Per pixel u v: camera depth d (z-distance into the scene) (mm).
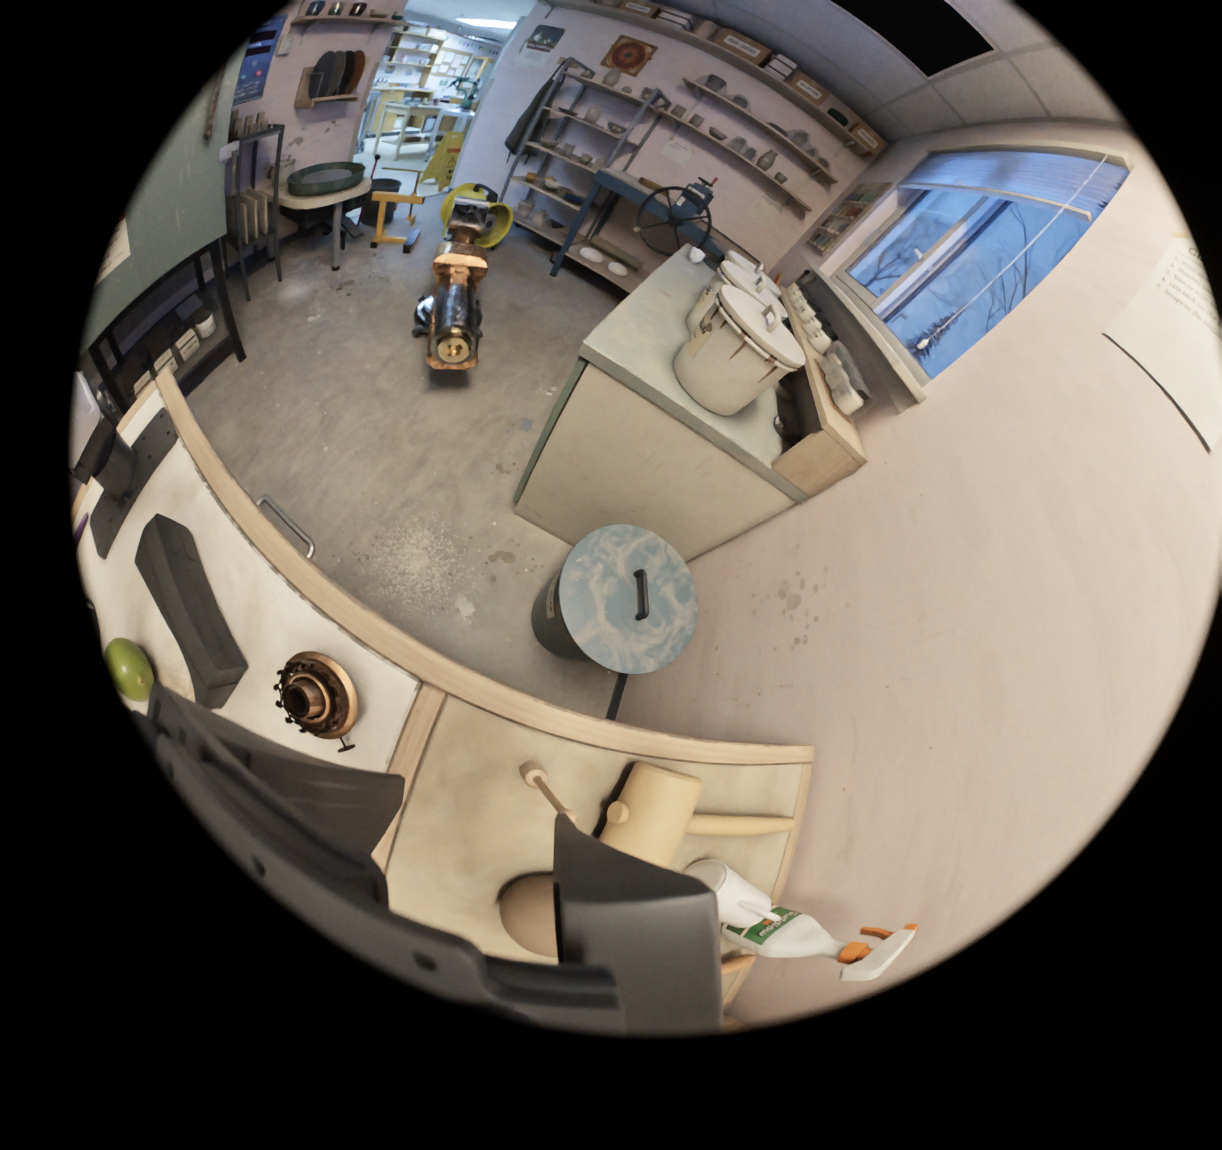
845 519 589
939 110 518
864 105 965
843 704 360
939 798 137
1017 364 324
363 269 1212
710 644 726
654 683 805
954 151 547
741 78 1180
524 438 1304
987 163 386
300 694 95
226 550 116
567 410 705
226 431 513
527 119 1564
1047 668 128
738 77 1179
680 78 1264
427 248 1573
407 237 1524
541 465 868
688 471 749
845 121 1127
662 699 731
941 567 352
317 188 625
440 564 878
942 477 421
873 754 261
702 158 1719
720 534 896
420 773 138
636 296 785
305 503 674
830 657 439
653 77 1283
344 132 702
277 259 732
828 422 563
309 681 103
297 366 811
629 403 653
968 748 157
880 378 670
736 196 1877
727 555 893
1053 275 238
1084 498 164
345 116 605
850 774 263
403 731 155
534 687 824
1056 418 234
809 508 705
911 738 234
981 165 411
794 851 212
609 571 692
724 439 653
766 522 822
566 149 1548
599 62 1205
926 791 159
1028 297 305
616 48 1100
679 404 621
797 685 456
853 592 479
